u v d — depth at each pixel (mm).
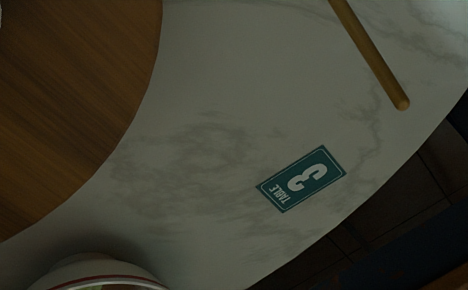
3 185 454
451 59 556
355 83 545
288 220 632
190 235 610
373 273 897
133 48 413
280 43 501
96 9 390
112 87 427
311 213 634
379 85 554
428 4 514
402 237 902
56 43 397
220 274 658
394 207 1974
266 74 516
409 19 518
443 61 555
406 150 613
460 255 855
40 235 563
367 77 545
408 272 876
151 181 556
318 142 577
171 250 617
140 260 615
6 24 382
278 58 510
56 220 556
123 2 392
